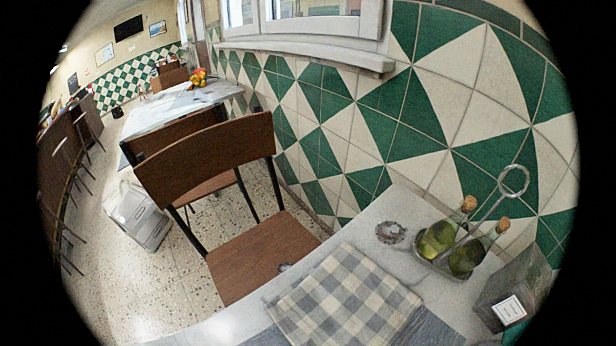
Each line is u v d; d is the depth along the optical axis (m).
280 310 0.218
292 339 0.186
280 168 1.260
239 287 0.478
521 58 0.141
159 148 0.476
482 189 0.321
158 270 0.837
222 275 0.501
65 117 1.155
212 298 0.777
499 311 0.122
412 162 0.467
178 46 3.873
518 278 0.111
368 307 0.216
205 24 1.356
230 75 1.316
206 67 1.933
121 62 2.912
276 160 1.256
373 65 0.374
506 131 0.235
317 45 0.534
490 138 0.272
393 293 0.226
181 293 0.764
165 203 0.411
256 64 0.915
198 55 2.090
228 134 0.467
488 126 0.267
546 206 0.165
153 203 0.920
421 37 0.300
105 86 2.860
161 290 0.746
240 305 0.222
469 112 0.293
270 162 0.591
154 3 2.589
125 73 3.173
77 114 1.506
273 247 0.587
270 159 0.586
